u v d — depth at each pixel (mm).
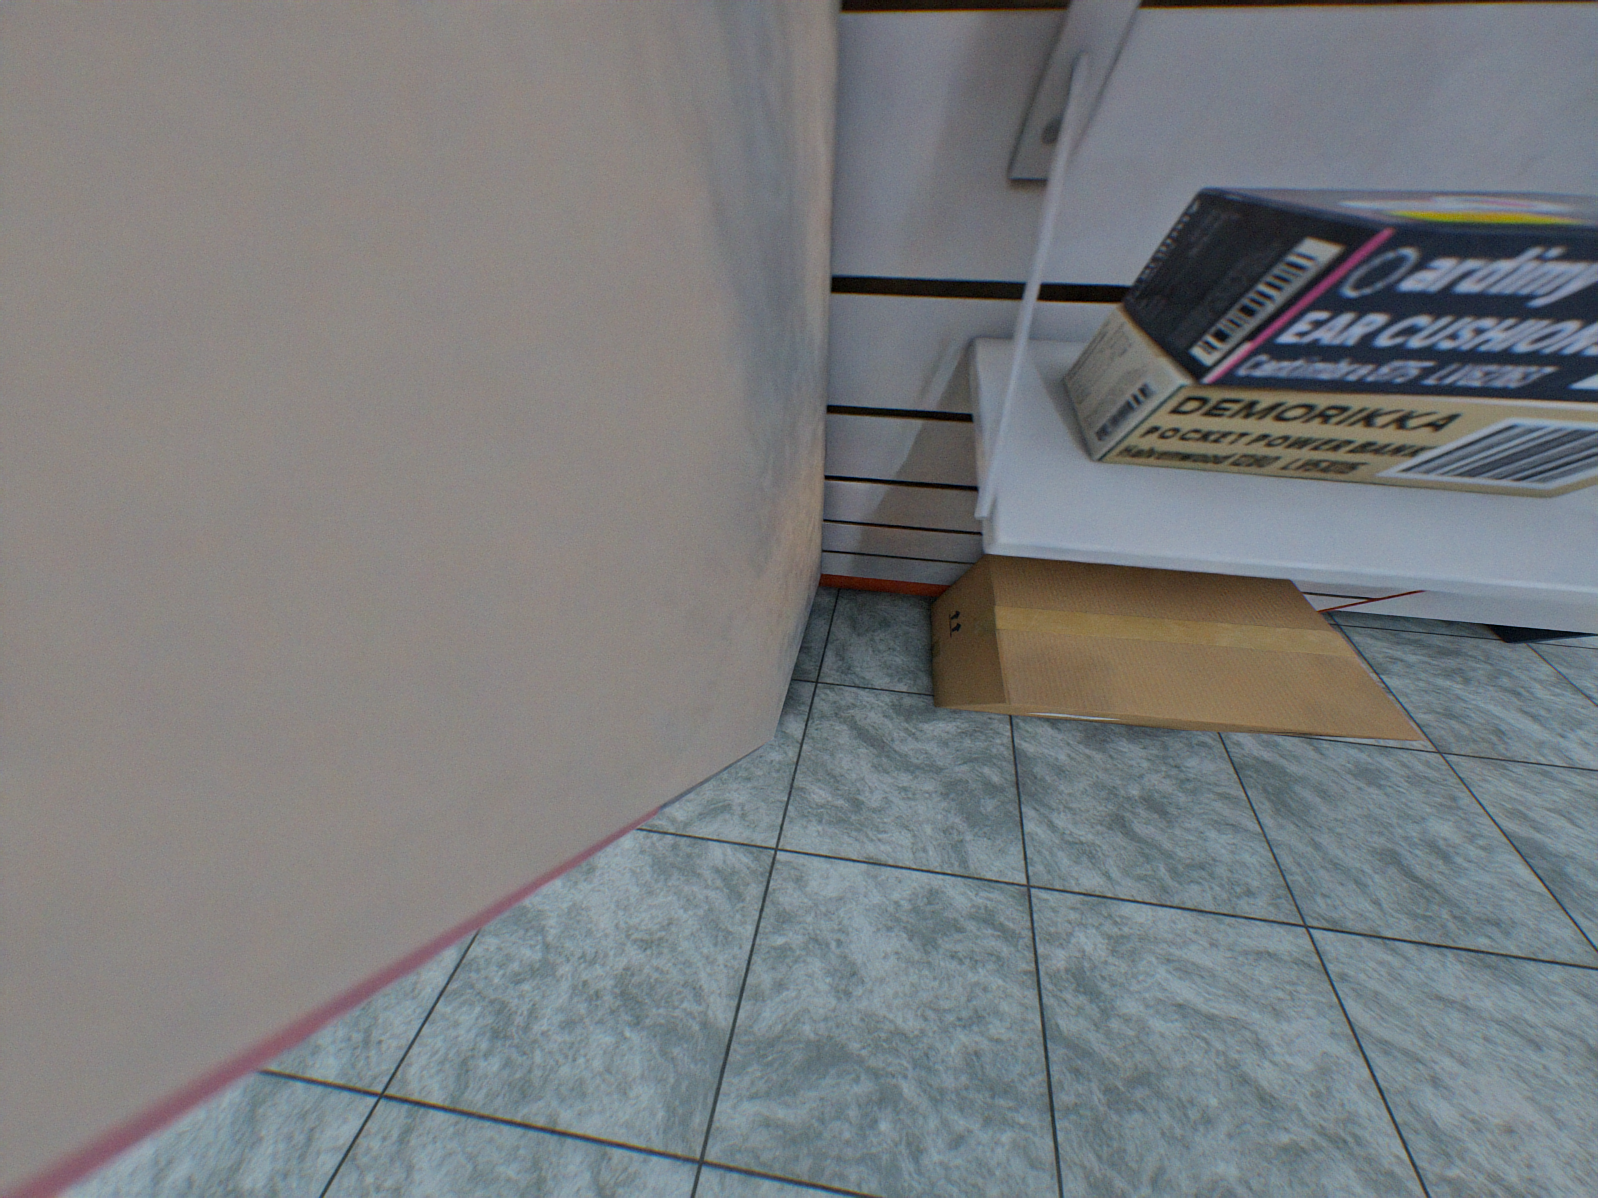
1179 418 123
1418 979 401
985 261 200
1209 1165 328
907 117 155
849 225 192
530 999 388
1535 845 478
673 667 119
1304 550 116
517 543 54
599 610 76
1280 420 118
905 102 152
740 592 176
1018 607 428
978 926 426
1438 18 123
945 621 604
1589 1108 348
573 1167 325
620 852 468
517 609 56
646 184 63
